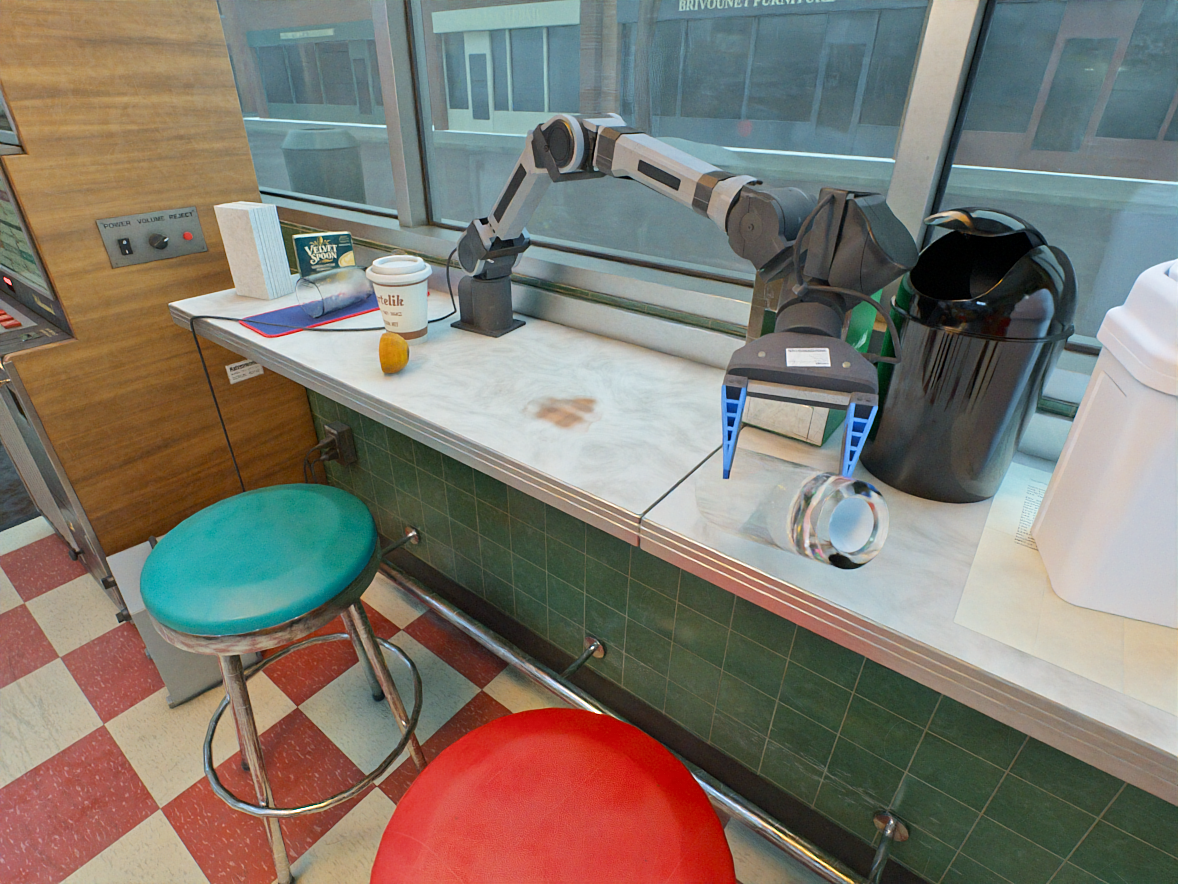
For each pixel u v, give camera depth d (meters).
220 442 1.619
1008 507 0.594
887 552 0.537
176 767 1.311
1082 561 0.464
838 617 0.484
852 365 0.491
